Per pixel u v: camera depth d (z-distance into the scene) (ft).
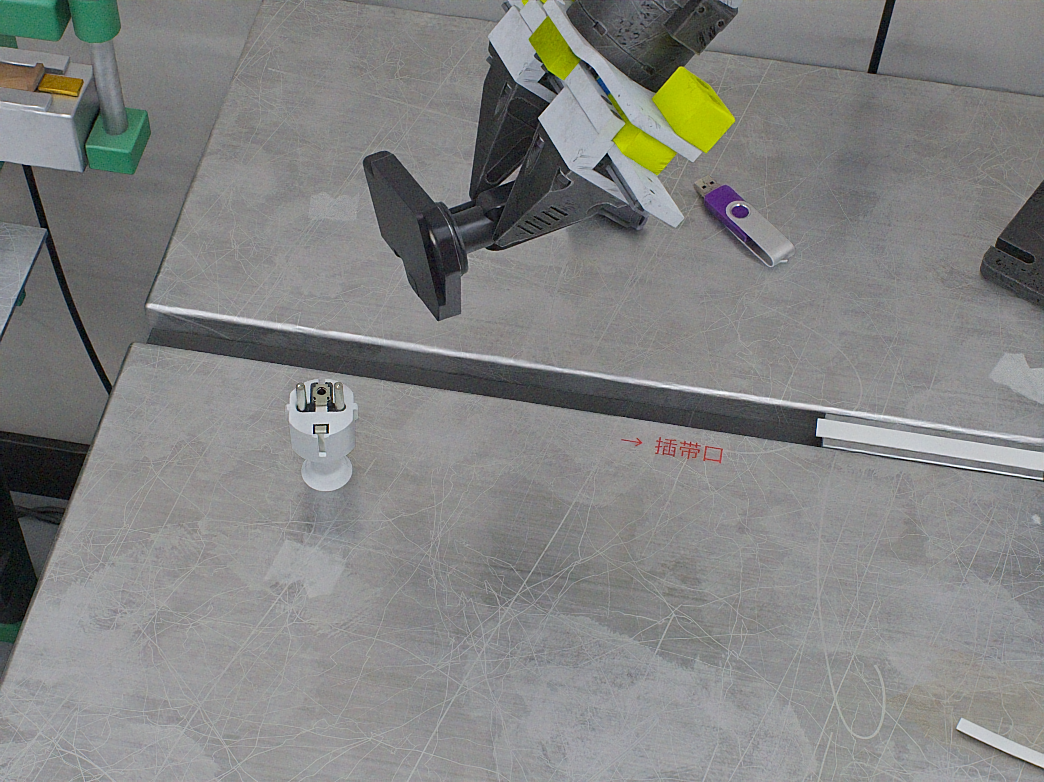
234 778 3.144
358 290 3.772
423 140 4.021
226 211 3.889
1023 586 3.400
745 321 3.748
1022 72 4.449
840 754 3.195
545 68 2.941
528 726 3.213
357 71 4.140
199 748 3.175
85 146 3.766
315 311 3.738
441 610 3.343
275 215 3.885
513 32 3.082
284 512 3.457
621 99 2.827
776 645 3.317
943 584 3.399
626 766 3.174
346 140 4.016
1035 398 3.650
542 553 3.418
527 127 3.093
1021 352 3.718
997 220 3.923
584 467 3.532
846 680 3.279
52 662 3.264
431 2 4.593
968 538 3.458
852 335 3.733
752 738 3.209
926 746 3.208
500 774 3.160
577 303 3.765
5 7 3.515
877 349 3.714
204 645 3.291
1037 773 3.183
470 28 4.229
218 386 3.624
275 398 3.610
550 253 3.842
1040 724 3.237
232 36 4.786
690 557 3.420
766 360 3.691
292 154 3.988
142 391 3.612
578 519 3.463
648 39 2.887
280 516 3.452
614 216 3.869
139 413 3.582
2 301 3.821
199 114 5.015
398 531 3.439
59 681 3.243
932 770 3.182
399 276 3.796
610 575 3.394
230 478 3.499
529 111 3.079
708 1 2.836
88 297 5.678
